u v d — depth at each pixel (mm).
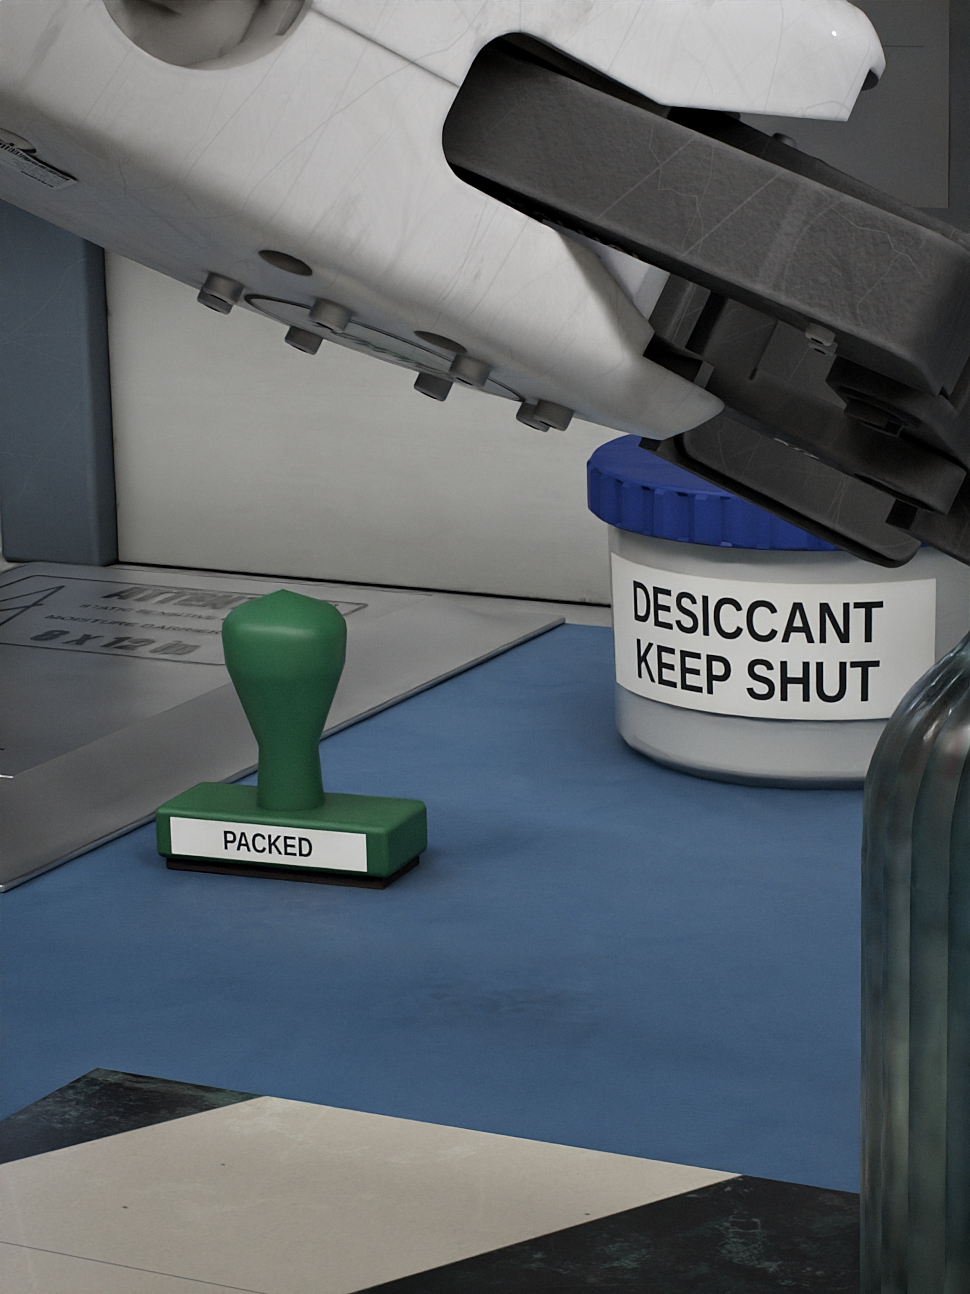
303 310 360
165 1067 714
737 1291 596
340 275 338
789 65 347
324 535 1167
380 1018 741
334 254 336
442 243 337
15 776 887
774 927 795
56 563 1148
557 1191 641
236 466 1177
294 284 347
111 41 323
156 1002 754
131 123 327
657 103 342
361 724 981
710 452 438
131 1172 655
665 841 863
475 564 1143
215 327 1169
